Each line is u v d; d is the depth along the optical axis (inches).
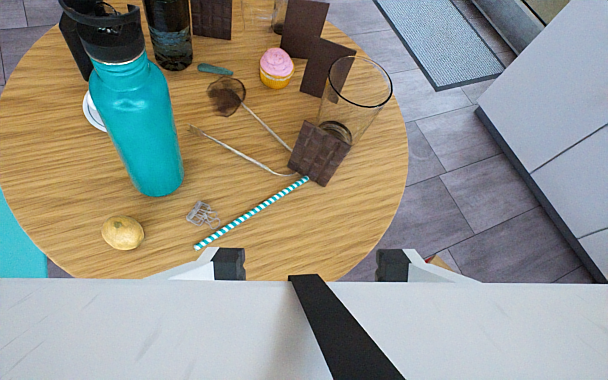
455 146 66.22
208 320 2.79
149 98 12.90
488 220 60.12
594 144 51.65
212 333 2.62
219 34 25.09
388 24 78.65
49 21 59.37
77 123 20.25
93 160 19.46
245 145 21.96
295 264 19.25
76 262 17.00
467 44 81.34
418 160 62.75
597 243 55.12
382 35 76.43
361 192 22.22
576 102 52.24
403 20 80.20
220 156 21.25
